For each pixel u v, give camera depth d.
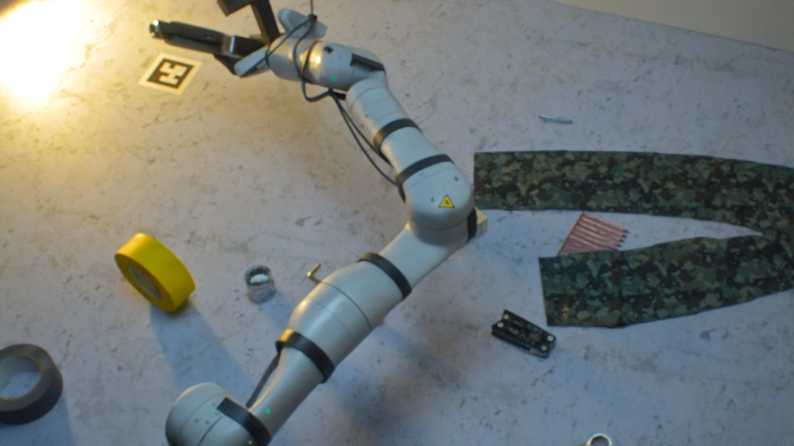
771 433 1.541
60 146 1.957
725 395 1.582
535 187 1.835
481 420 1.575
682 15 2.050
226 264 1.773
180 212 1.847
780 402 1.571
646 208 1.804
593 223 1.783
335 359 1.274
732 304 1.678
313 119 1.970
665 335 1.650
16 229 1.840
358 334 1.287
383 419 1.583
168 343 1.682
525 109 1.962
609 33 2.079
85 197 1.878
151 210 1.853
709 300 1.684
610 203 1.814
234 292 1.737
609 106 1.957
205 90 2.031
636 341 1.646
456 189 1.337
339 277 1.300
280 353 1.318
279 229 1.814
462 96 1.990
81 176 1.909
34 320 1.721
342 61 1.518
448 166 1.364
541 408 1.582
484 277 1.733
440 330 1.675
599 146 1.898
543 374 1.618
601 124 1.930
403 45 2.083
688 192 1.821
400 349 1.656
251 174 1.894
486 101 1.979
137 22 2.162
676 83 1.986
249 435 1.203
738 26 2.022
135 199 1.870
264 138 1.946
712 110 1.940
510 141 1.915
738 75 1.992
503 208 1.818
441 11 2.140
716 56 2.026
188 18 2.162
